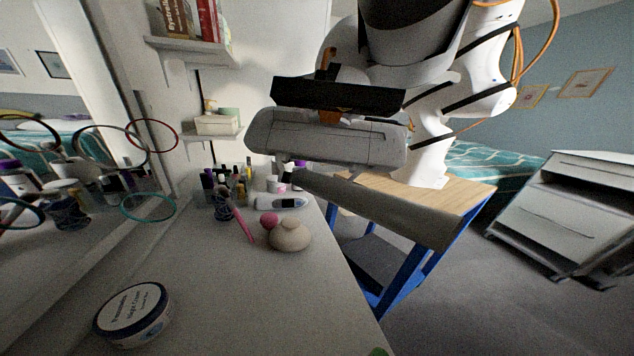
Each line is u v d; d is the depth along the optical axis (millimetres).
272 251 350
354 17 255
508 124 2429
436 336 768
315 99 175
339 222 1491
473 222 1588
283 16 756
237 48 788
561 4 1739
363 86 169
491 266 1137
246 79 855
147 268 302
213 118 628
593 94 1792
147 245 333
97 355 198
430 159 572
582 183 1176
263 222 371
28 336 202
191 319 235
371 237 1029
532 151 2216
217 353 205
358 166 223
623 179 828
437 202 513
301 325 235
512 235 1290
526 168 1433
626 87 1627
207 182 456
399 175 644
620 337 799
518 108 2328
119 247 326
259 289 277
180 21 484
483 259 1189
